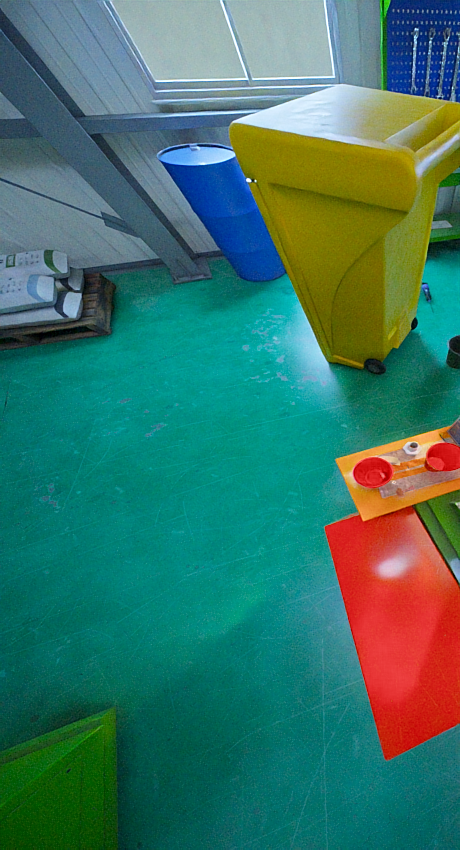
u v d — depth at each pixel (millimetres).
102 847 827
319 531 1362
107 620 1158
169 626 1154
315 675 1089
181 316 2125
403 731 406
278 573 1264
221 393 1768
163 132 1735
